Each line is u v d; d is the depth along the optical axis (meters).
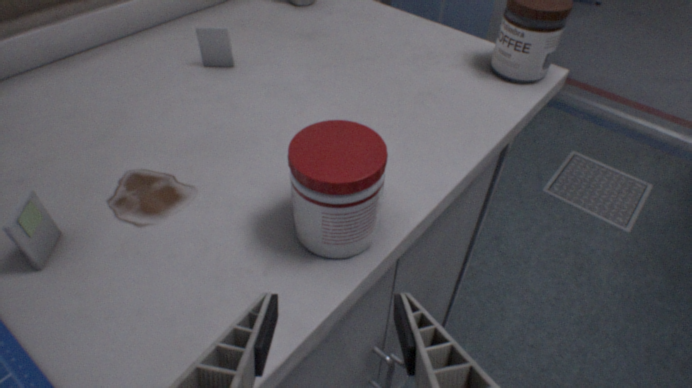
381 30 0.767
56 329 0.358
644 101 2.308
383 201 0.473
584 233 1.643
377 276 0.429
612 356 1.304
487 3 2.279
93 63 0.657
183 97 0.601
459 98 0.621
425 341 0.123
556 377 1.254
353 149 0.376
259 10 0.810
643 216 1.715
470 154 0.534
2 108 0.569
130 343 0.351
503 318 1.381
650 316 1.403
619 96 2.333
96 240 0.423
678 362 1.297
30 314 0.366
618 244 1.610
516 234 1.629
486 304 1.415
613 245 1.606
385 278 0.603
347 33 0.755
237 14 0.795
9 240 0.420
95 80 0.624
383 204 0.469
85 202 0.458
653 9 3.194
